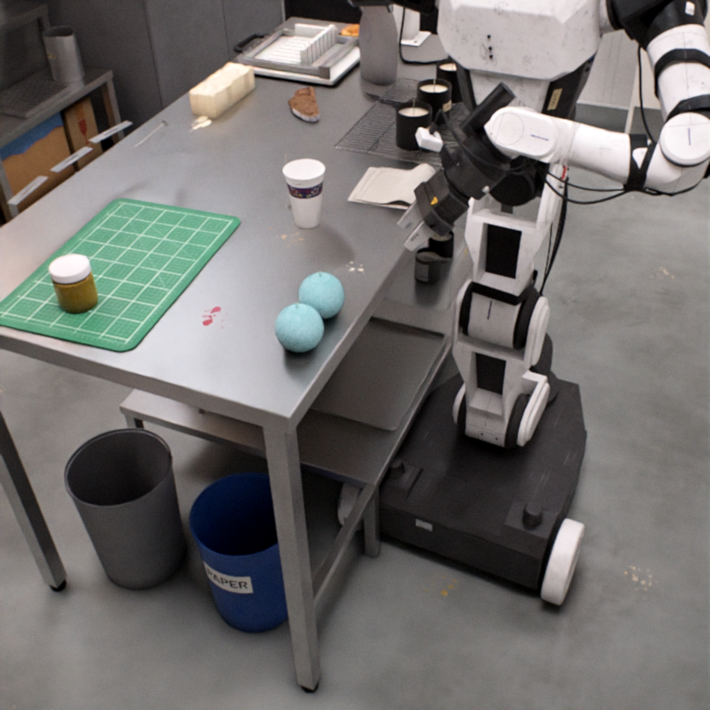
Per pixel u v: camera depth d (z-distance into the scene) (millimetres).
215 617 2082
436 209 1417
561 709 1883
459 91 2098
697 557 2178
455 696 1912
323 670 1968
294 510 1519
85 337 1470
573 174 3705
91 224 1754
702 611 2059
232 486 2018
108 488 2180
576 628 2033
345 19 3058
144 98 3637
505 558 2025
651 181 1303
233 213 1779
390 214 1759
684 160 1249
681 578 2131
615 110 3974
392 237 1692
